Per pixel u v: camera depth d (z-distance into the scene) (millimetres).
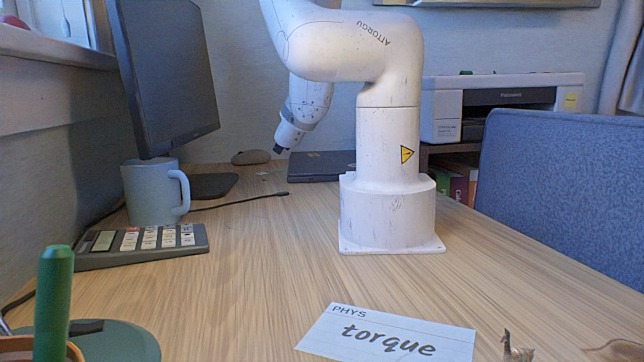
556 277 424
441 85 926
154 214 600
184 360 307
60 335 154
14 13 697
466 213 642
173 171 595
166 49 715
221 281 432
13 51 418
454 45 1265
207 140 1175
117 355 281
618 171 450
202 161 1184
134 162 639
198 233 547
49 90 548
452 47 1265
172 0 786
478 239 532
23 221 488
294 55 439
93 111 703
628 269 440
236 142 1193
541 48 1327
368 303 381
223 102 1162
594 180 480
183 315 369
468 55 1281
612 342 317
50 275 150
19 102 472
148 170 584
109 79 803
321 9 442
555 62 1348
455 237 541
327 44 431
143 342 297
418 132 500
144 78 601
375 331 336
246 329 344
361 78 476
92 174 716
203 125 899
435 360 299
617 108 1406
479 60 1292
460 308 369
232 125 1180
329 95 721
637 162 431
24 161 500
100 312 378
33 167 520
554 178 551
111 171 818
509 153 647
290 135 807
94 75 721
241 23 1127
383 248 490
